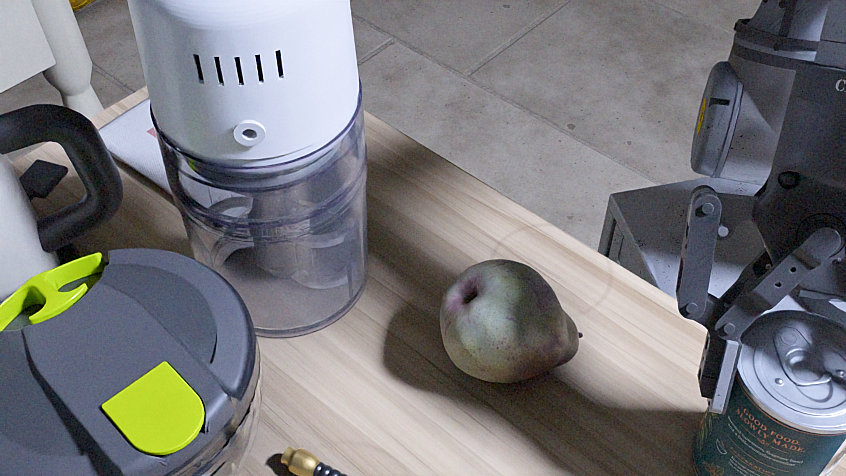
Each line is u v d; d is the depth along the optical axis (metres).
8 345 0.434
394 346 0.553
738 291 0.422
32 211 0.525
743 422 0.427
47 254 0.536
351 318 0.567
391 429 0.514
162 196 0.642
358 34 2.070
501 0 2.154
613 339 0.554
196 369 0.418
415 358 0.546
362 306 0.574
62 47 0.943
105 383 0.414
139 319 0.439
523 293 0.493
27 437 0.405
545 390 0.530
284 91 0.411
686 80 1.942
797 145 0.376
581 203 1.702
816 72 0.368
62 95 1.003
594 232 1.653
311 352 0.551
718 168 0.671
